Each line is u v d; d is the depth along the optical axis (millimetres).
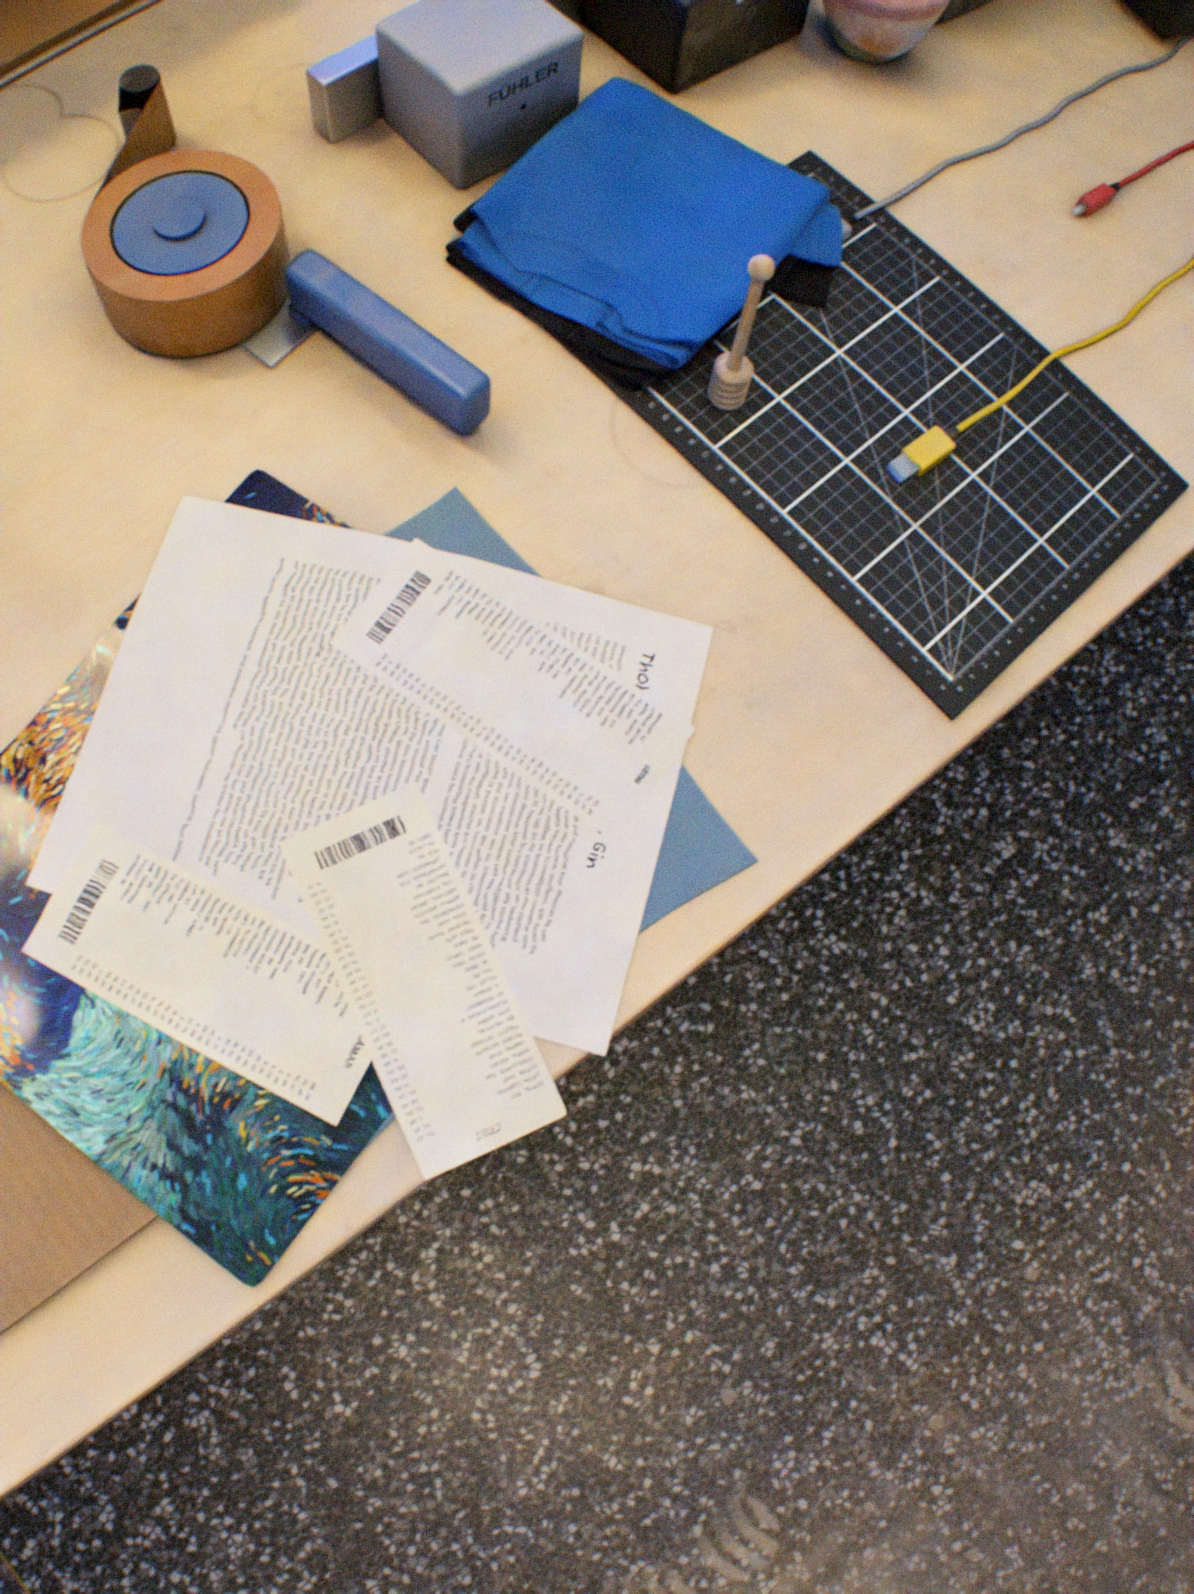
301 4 740
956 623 627
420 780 605
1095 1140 1352
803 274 675
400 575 629
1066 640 629
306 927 589
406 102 670
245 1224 556
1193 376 673
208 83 722
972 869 1427
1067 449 654
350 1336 1304
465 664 620
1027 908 1416
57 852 594
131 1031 577
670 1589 1239
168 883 593
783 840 602
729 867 598
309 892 592
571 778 607
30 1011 574
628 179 673
